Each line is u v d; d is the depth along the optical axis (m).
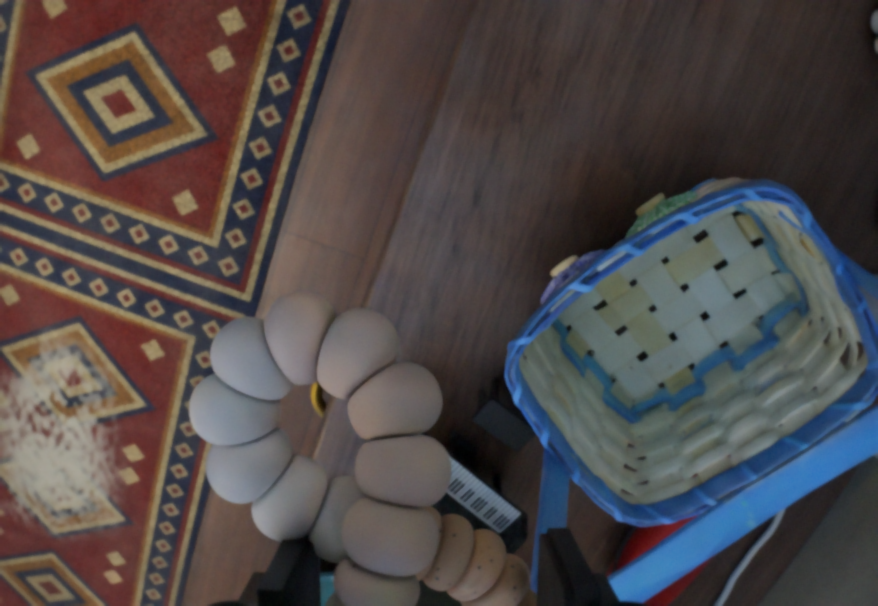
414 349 0.519
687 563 0.290
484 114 0.455
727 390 0.466
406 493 0.154
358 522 0.154
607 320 0.500
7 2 1.196
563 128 0.455
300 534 0.170
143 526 1.632
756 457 0.411
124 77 1.243
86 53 1.228
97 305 1.418
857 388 0.385
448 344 0.516
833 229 0.470
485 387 0.528
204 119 1.266
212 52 1.221
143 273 1.386
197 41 1.214
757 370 0.457
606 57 0.437
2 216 1.355
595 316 0.499
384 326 0.165
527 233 0.483
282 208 1.322
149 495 1.594
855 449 0.265
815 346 0.431
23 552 1.700
